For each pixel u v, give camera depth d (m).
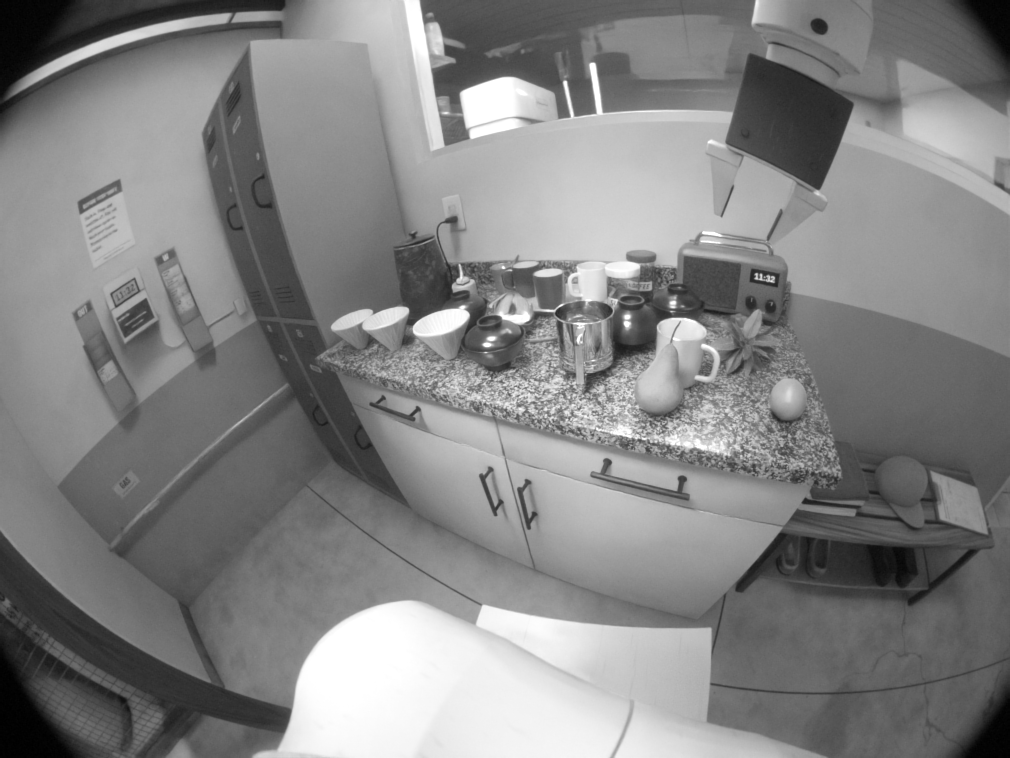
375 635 0.094
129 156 0.445
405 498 1.195
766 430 0.380
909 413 0.531
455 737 0.053
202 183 0.795
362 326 0.703
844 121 0.103
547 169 0.779
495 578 1.061
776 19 0.077
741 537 0.472
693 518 0.505
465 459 0.757
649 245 0.773
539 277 0.755
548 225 0.876
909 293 0.419
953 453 0.431
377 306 1.006
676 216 0.695
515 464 0.665
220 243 0.961
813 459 0.317
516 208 0.889
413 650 0.089
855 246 0.473
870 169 0.353
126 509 0.640
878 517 0.490
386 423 0.872
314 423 1.420
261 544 1.206
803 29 0.068
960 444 0.403
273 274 0.833
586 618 0.888
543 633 0.373
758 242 0.553
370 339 0.846
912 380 0.494
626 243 0.800
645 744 0.055
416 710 0.060
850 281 0.522
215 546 1.035
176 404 0.894
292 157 0.618
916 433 0.529
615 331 0.570
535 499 0.709
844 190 0.425
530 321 0.706
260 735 0.441
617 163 0.688
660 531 0.568
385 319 0.770
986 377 0.281
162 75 0.381
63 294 0.356
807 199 0.171
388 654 0.085
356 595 1.017
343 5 0.596
